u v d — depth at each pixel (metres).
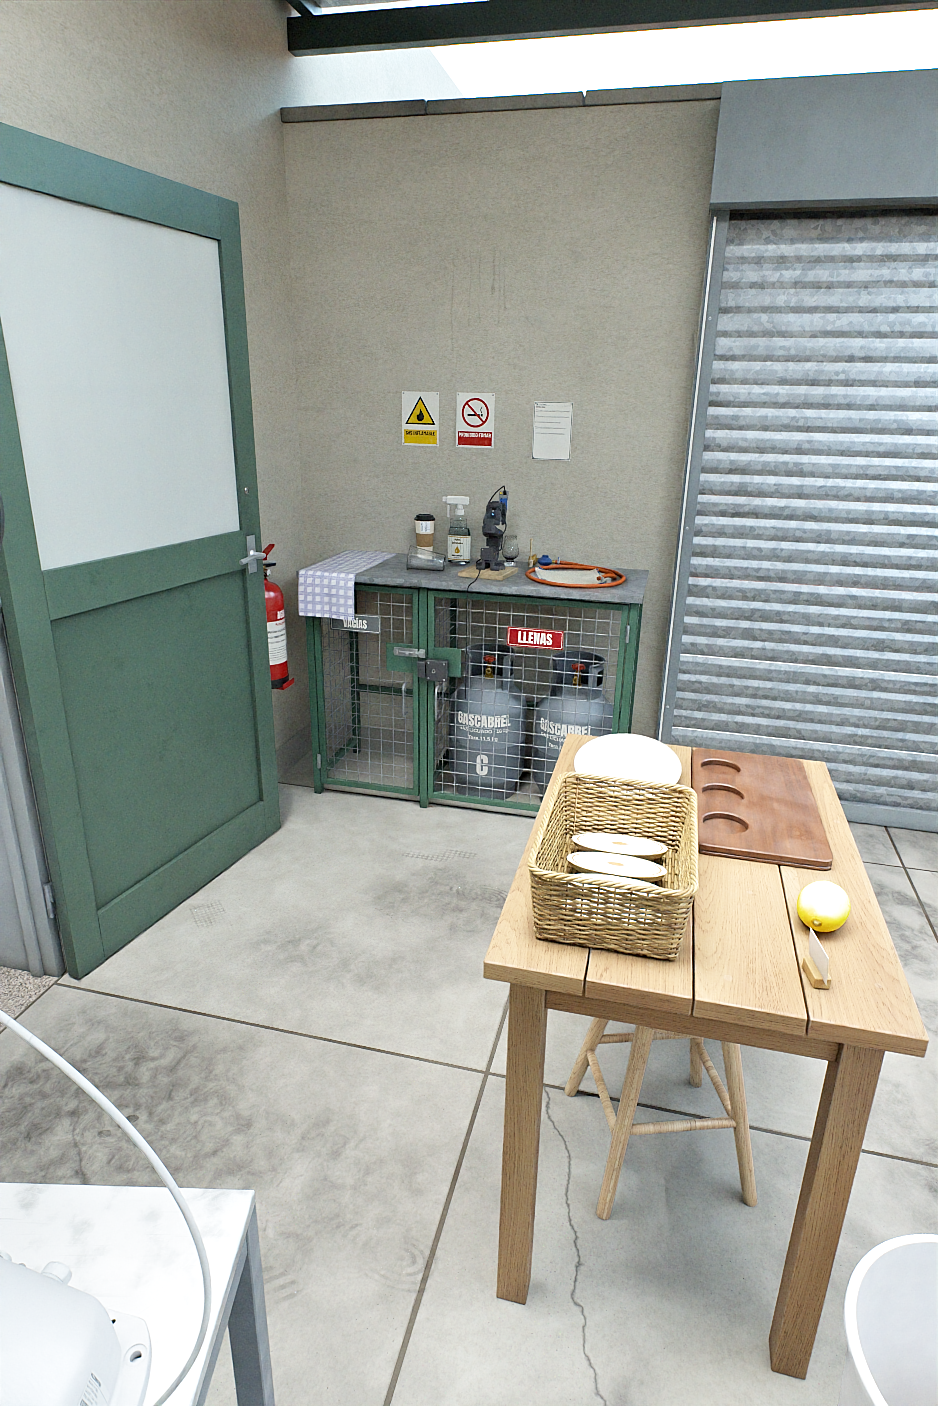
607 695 3.371
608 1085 1.942
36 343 1.849
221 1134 1.790
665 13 2.640
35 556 1.913
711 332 2.762
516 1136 1.337
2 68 1.783
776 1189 1.694
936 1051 2.067
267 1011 2.150
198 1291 0.689
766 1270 1.535
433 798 3.313
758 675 3.125
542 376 3.025
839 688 3.075
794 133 2.443
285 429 3.208
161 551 2.279
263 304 2.951
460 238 2.939
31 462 1.882
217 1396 1.323
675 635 3.127
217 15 2.512
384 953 2.384
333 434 3.286
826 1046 1.161
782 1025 1.104
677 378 2.919
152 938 2.426
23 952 2.253
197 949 2.383
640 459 3.039
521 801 3.304
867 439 2.802
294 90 3.011
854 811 3.175
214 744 2.642
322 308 3.135
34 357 1.850
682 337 2.872
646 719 3.365
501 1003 2.197
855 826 3.168
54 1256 0.714
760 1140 1.806
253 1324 0.800
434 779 3.198
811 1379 1.364
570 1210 1.640
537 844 1.250
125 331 2.070
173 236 2.167
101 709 2.187
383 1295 1.477
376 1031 2.090
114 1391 0.608
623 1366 1.377
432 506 3.286
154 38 2.246
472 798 3.165
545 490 3.159
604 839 1.457
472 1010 2.170
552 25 2.723
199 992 2.212
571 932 1.214
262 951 2.381
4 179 1.710
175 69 2.345
